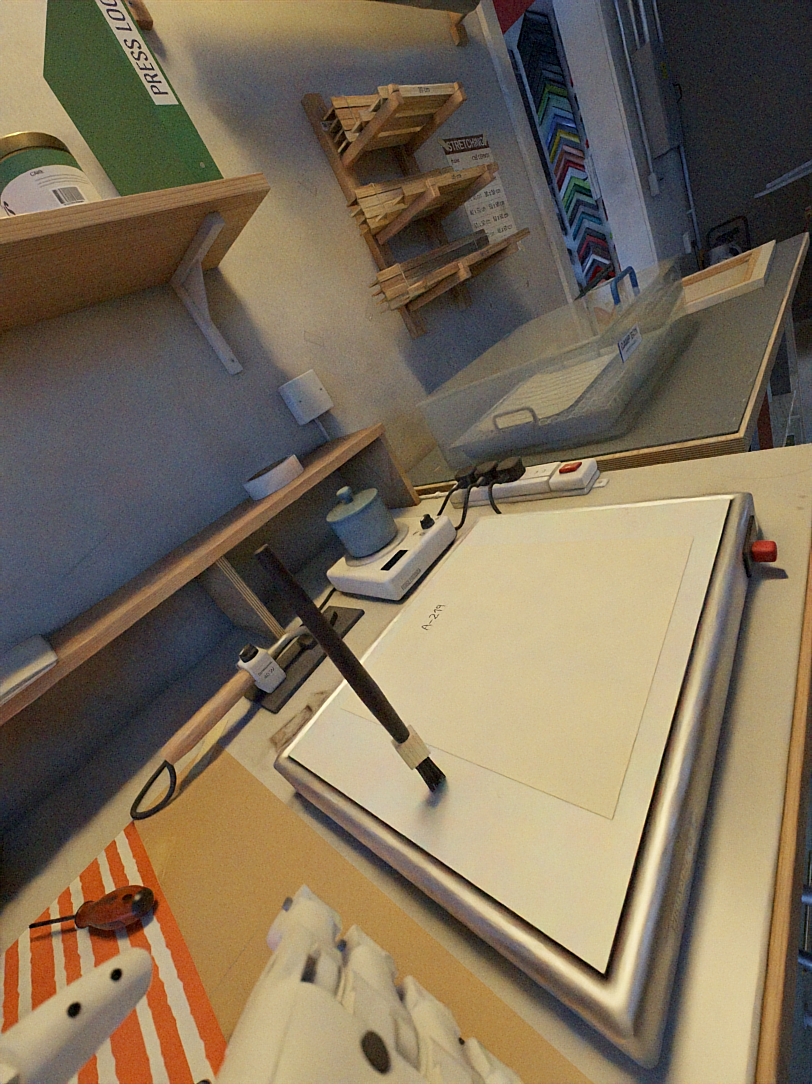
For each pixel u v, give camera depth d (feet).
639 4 7.408
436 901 0.838
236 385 2.642
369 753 1.083
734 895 0.674
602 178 7.537
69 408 2.091
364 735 1.142
